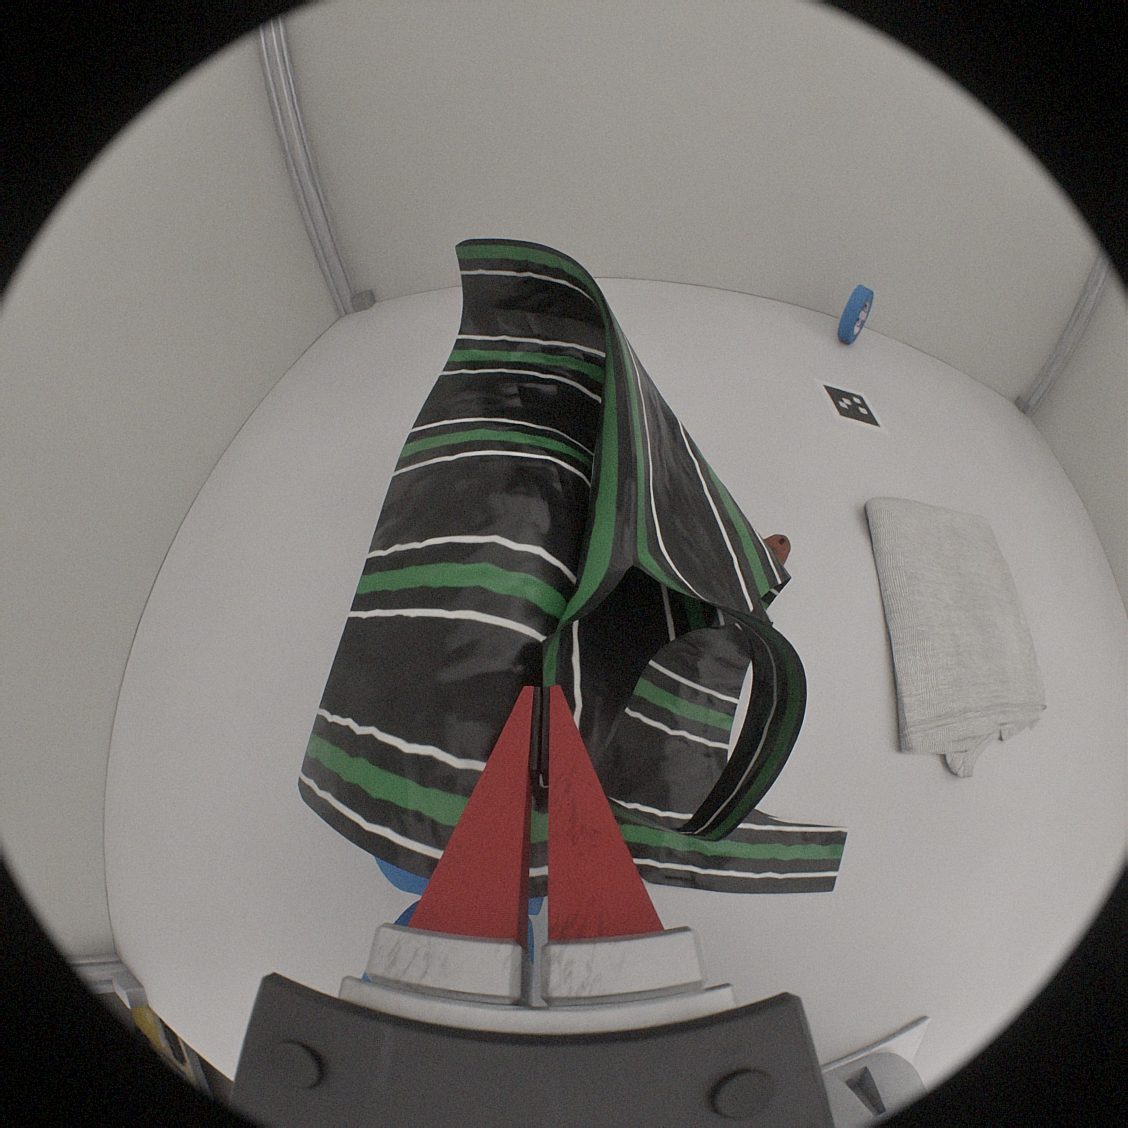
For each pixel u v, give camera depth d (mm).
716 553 187
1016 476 341
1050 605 228
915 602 238
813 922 150
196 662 259
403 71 180
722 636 248
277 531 327
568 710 101
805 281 507
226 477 386
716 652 245
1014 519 297
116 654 240
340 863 186
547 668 133
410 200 435
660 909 172
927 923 118
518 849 60
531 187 431
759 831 189
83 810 125
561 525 164
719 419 367
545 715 100
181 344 277
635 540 150
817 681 235
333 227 449
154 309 206
